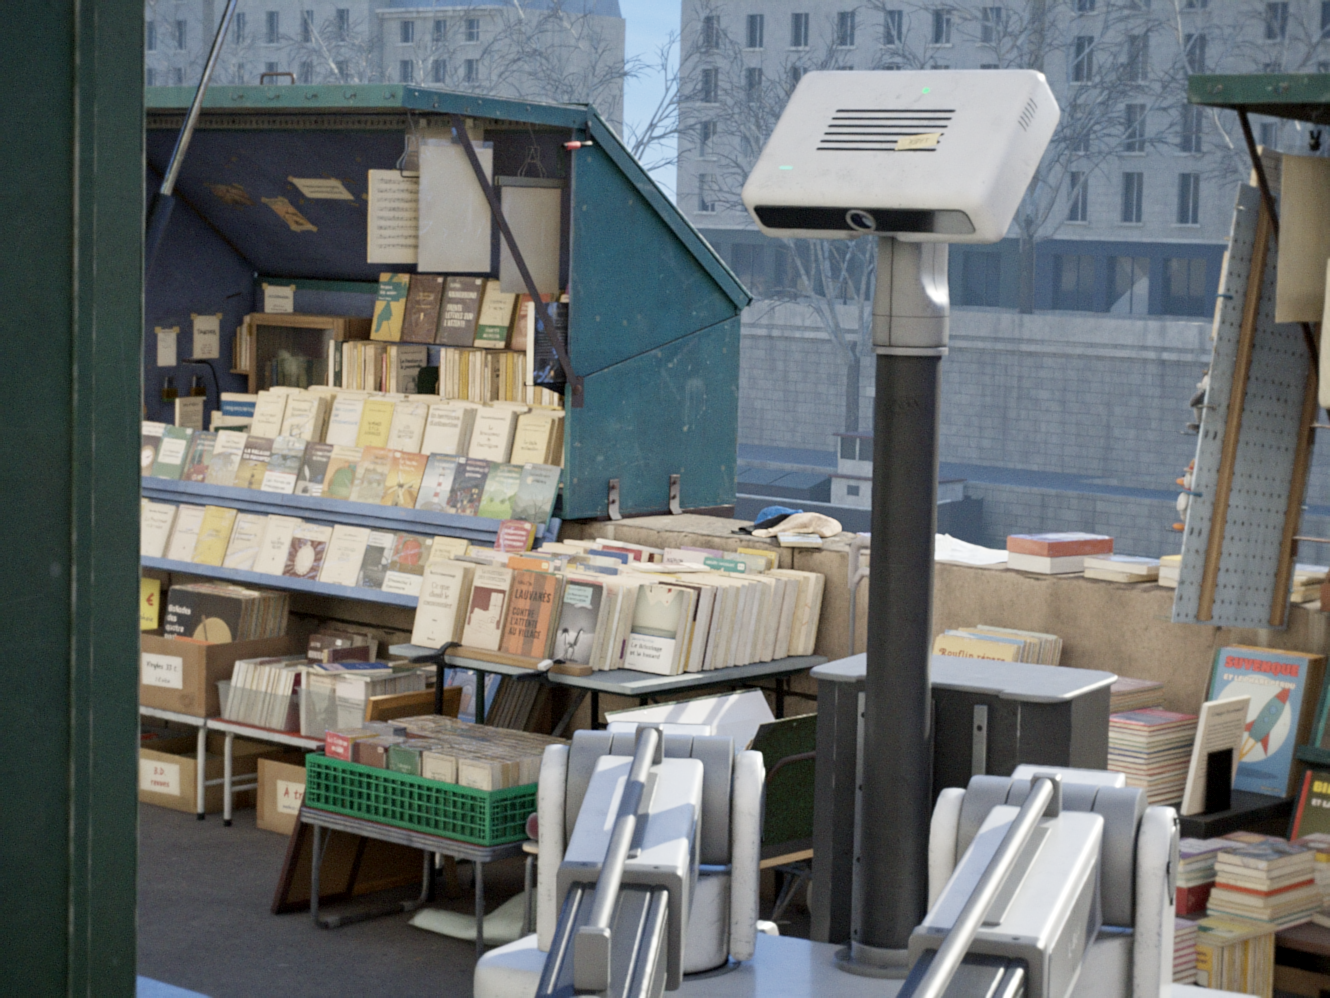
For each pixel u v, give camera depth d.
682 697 7.618
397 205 7.231
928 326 2.320
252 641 8.253
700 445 8.065
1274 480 6.320
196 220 9.238
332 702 7.841
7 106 2.171
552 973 1.915
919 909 2.377
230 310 9.369
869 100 2.327
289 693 7.937
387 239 7.213
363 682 7.742
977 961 1.923
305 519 8.273
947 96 2.289
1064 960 2.015
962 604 7.022
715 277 8.028
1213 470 6.132
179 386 9.241
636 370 7.847
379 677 7.758
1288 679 6.351
